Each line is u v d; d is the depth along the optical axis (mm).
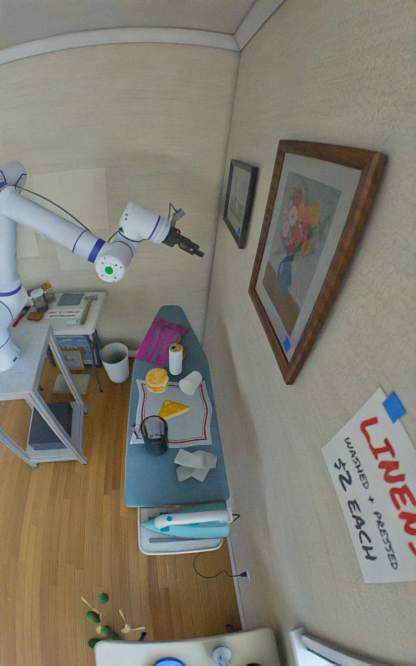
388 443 293
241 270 1054
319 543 421
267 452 759
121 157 1196
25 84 743
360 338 370
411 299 266
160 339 1246
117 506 1337
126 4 452
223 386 1440
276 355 644
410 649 125
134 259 1668
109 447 1632
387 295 309
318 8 264
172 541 626
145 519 669
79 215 1380
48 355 2024
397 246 281
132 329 2091
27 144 991
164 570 1090
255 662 402
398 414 282
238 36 734
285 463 627
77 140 1066
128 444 842
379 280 322
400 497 252
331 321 450
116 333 2094
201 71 918
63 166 1148
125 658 374
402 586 196
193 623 866
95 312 1579
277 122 597
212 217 1547
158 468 794
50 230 649
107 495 1378
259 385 849
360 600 259
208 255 1735
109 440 1671
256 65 685
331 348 451
